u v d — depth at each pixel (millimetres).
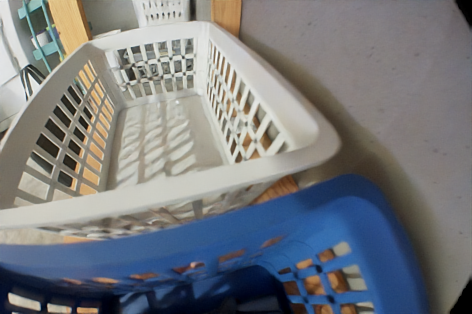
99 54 378
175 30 406
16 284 68
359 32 152
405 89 122
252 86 243
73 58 287
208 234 83
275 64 358
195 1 1017
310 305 156
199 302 221
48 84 209
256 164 111
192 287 236
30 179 548
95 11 956
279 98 187
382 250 84
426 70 90
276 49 338
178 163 390
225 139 407
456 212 70
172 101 544
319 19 204
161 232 82
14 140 133
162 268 97
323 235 138
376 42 136
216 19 431
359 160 206
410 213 132
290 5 248
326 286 135
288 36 287
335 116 236
